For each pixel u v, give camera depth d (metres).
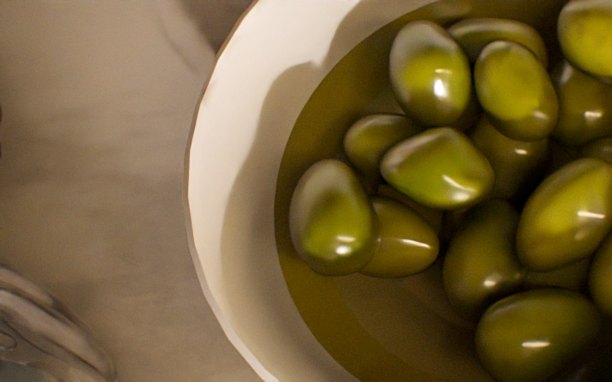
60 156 0.307
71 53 0.315
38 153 0.309
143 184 0.300
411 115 0.256
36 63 0.317
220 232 0.251
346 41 0.272
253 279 0.253
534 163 0.253
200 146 0.251
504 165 0.253
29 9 0.322
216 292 0.241
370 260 0.251
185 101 0.304
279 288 0.259
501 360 0.232
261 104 0.264
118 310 0.292
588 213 0.236
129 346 0.289
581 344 0.235
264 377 0.234
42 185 0.306
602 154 0.246
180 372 0.284
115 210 0.300
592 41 0.245
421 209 0.259
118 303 0.293
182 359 0.285
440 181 0.244
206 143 0.252
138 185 0.300
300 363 0.244
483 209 0.252
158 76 0.307
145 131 0.304
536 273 0.246
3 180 0.309
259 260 0.259
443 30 0.258
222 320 0.239
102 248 0.298
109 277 0.295
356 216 0.246
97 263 0.297
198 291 0.289
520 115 0.247
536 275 0.246
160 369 0.285
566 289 0.244
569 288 0.244
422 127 0.258
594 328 0.236
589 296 0.245
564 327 0.233
